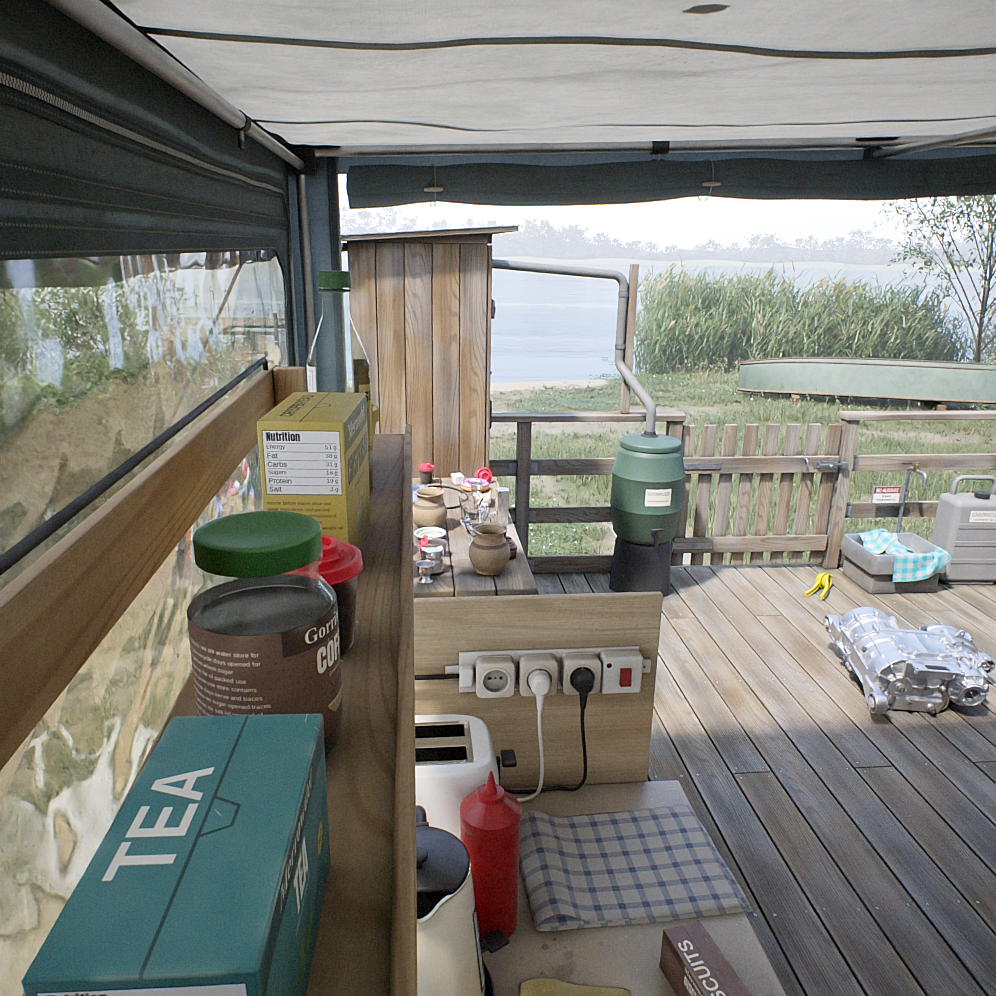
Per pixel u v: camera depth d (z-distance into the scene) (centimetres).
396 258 295.8
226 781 29.1
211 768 29.8
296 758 30.4
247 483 778.7
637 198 168.7
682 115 112.0
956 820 256.9
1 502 460.0
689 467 429.9
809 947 209.1
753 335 1596.8
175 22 65.8
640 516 398.2
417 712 130.9
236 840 26.2
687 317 1699.4
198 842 26.1
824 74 82.6
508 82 87.4
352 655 53.3
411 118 115.5
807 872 234.2
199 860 25.4
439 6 61.2
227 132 112.0
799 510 446.7
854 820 255.9
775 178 168.6
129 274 80.7
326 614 40.0
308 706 40.0
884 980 200.2
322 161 166.5
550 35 70.5
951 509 428.3
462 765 111.4
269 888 24.3
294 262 172.1
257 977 21.7
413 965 29.0
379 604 60.9
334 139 147.6
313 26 65.0
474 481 292.4
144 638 469.5
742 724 306.3
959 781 275.8
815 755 288.2
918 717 313.2
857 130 146.7
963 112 120.5
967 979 201.1
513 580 218.7
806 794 267.7
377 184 161.3
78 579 44.9
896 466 444.6
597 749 136.4
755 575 446.8
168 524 61.4
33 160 54.5
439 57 76.0
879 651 315.9
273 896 24.0
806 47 72.1
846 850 243.1
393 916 31.1
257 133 113.8
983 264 1313.4
